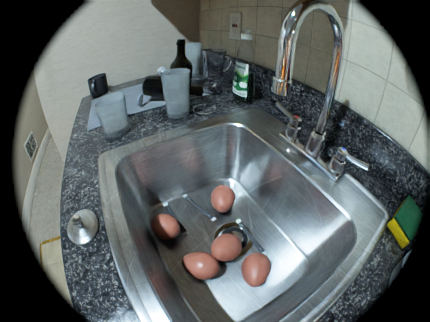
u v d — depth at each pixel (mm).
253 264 313
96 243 214
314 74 409
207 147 471
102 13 495
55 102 602
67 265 172
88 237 212
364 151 345
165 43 771
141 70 795
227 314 277
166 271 333
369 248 203
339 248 262
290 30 159
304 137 403
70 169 324
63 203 256
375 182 316
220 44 699
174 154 430
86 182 301
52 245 911
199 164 486
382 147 297
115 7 511
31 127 1457
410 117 216
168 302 192
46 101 562
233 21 563
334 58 237
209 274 307
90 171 324
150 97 590
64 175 309
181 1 654
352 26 249
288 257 374
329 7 153
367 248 205
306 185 333
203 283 330
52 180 1434
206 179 528
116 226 239
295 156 371
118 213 257
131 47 693
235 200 501
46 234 965
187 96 583
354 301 146
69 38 471
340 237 271
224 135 477
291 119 378
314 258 337
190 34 803
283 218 415
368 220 245
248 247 397
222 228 435
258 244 396
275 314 182
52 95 571
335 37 209
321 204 309
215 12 628
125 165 365
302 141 390
